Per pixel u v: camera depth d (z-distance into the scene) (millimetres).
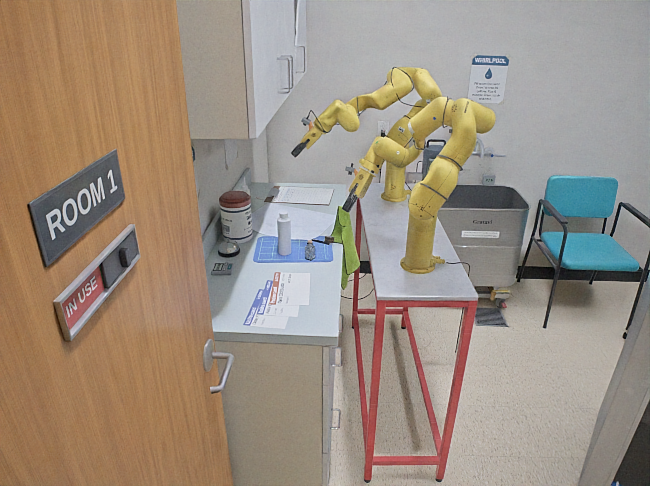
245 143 2502
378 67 2890
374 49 2845
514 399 2394
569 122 2964
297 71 1869
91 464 660
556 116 2953
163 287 921
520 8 2695
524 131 3008
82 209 620
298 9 1885
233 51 1058
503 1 2684
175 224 976
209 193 1888
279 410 1536
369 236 1951
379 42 2826
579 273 3430
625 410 1641
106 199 683
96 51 642
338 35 2821
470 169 3140
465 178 3169
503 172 3135
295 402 1516
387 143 1729
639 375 1569
